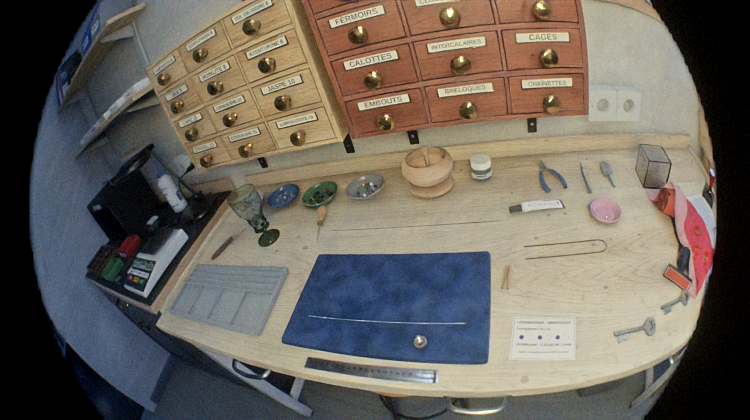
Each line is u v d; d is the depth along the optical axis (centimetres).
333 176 92.5
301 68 54.3
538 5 34.6
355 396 118.1
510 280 48.4
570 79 43.2
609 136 62.7
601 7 43.6
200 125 68.5
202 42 52.9
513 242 54.4
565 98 45.9
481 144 75.4
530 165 70.1
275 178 99.3
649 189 50.2
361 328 49.2
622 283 38.8
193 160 77.4
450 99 52.4
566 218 54.1
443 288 50.9
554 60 39.6
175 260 83.1
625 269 40.3
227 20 49.1
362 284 56.7
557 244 50.4
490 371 37.6
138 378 120.0
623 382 77.6
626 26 43.3
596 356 32.2
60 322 73.9
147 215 116.7
